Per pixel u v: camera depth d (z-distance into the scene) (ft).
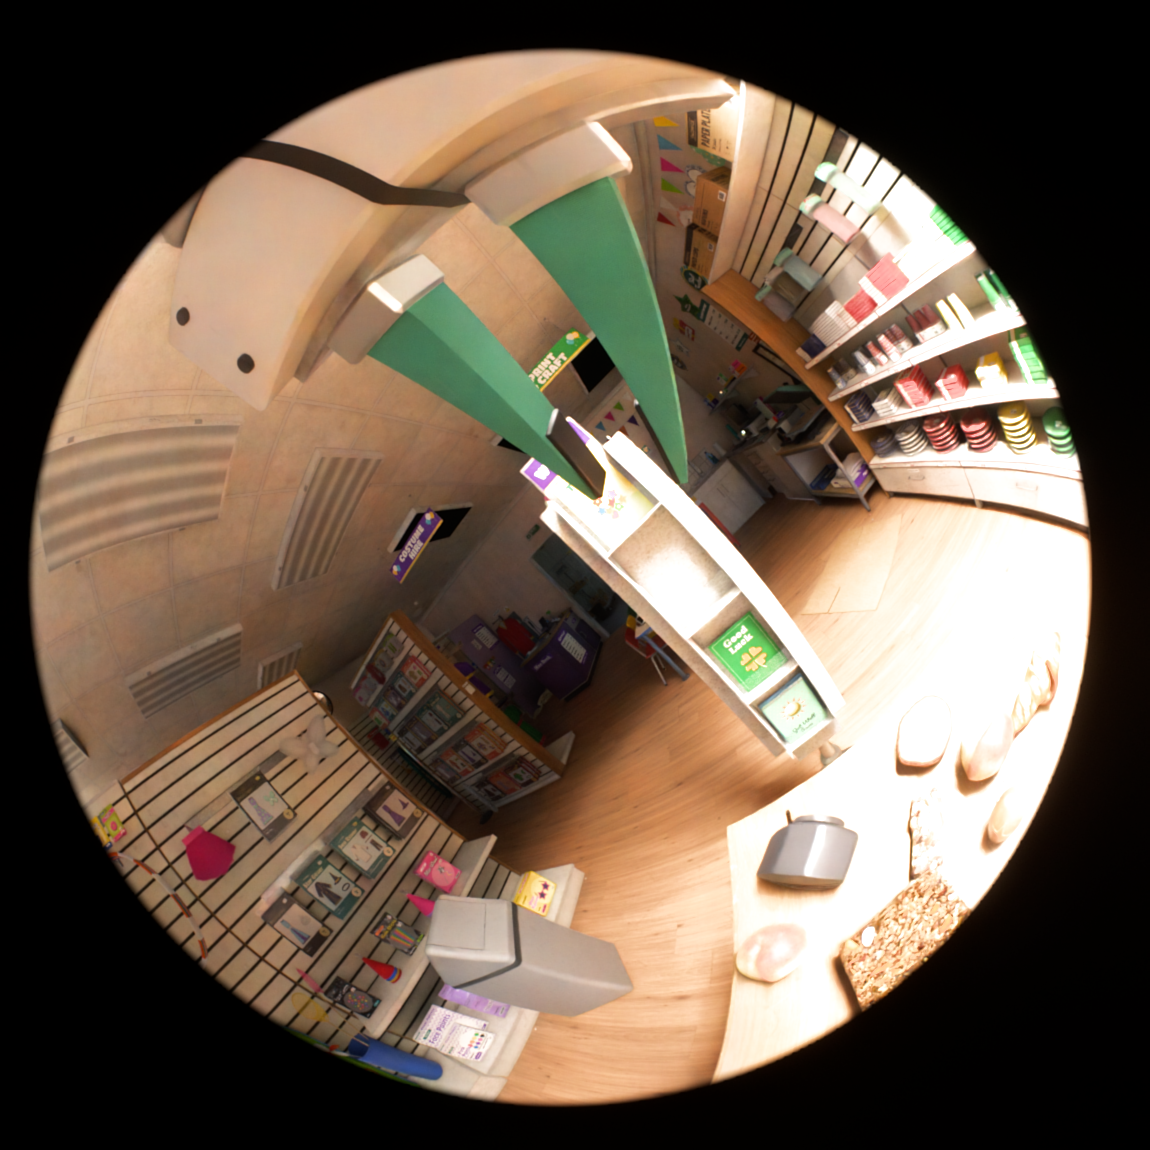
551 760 9.720
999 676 0.371
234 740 3.418
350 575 9.902
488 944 1.909
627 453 2.095
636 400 0.241
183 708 4.545
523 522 19.111
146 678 2.737
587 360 10.520
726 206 2.470
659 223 4.886
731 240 3.632
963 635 0.688
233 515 4.049
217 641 5.004
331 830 3.709
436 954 1.603
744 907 0.748
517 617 20.657
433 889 4.035
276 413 3.585
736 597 2.137
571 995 1.604
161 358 1.008
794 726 2.152
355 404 5.028
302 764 4.244
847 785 0.874
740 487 14.037
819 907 0.483
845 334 3.262
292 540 5.884
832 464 7.941
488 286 4.844
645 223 5.155
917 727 0.671
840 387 4.624
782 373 7.520
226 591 4.881
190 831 1.462
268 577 6.106
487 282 4.722
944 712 0.575
